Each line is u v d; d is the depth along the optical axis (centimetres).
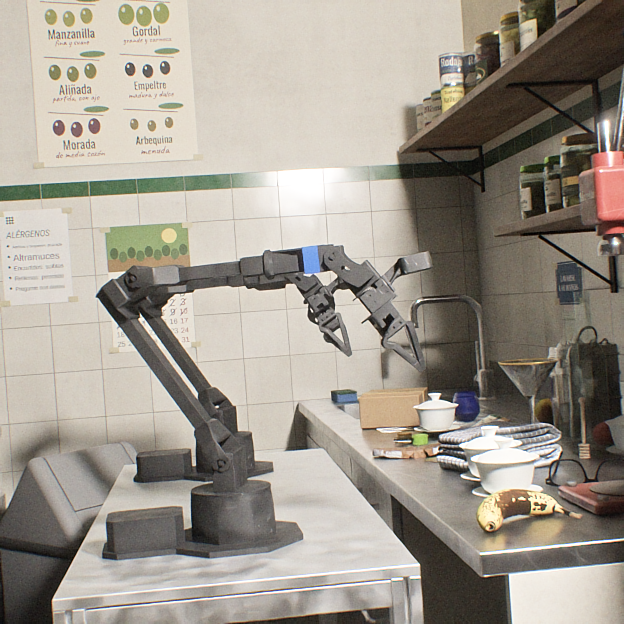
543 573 123.9
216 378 328.3
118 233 324.1
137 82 324.7
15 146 320.8
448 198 337.1
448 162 337.0
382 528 157.5
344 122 333.1
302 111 331.4
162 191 326.0
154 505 189.4
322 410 296.8
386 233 334.7
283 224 330.7
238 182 328.9
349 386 333.4
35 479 271.1
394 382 335.1
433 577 188.0
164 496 198.0
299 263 154.0
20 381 321.0
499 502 136.2
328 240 332.4
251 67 329.5
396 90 335.1
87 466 281.5
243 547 147.6
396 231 335.0
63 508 266.5
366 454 207.1
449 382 337.3
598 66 218.4
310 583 133.7
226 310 328.6
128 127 324.4
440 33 336.7
